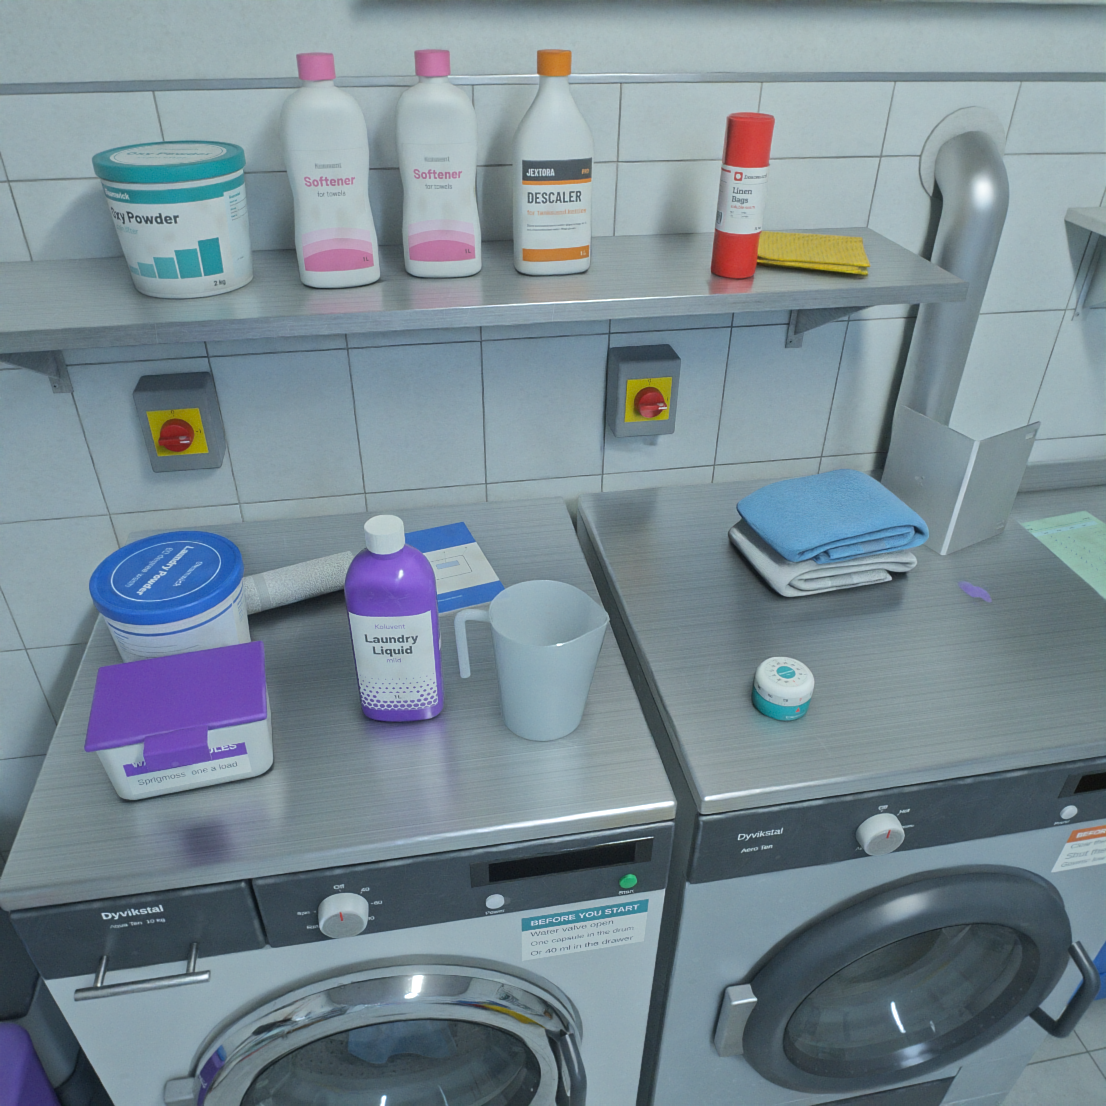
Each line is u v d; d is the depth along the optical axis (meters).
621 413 1.403
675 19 1.175
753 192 1.084
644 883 1.015
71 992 0.954
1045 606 1.240
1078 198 1.410
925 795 1.018
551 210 1.099
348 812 0.936
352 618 0.962
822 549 1.221
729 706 1.072
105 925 0.894
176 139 1.144
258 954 0.973
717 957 1.143
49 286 1.100
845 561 1.250
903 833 1.016
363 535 1.373
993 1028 1.310
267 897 0.914
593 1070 1.251
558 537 1.373
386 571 0.927
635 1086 1.301
